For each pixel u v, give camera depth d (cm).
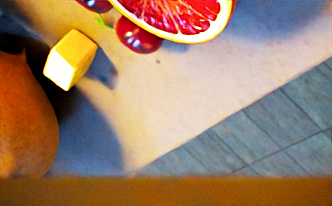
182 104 37.4
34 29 39.9
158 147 41.8
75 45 36.9
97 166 47.9
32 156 39.1
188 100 36.8
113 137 43.9
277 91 164.0
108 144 44.9
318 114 162.0
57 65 36.8
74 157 48.9
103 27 36.2
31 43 41.2
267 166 187.6
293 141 174.0
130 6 28.2
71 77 36.7
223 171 201.0
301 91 159.6
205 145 196.4
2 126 37.1
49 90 44.0
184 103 37.2
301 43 29.6
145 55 36.0
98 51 38.0
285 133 173.5
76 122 45.1
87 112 43.4
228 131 185.8
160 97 38.0
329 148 168.5
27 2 38.3
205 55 33.5
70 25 37.7
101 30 36.5
